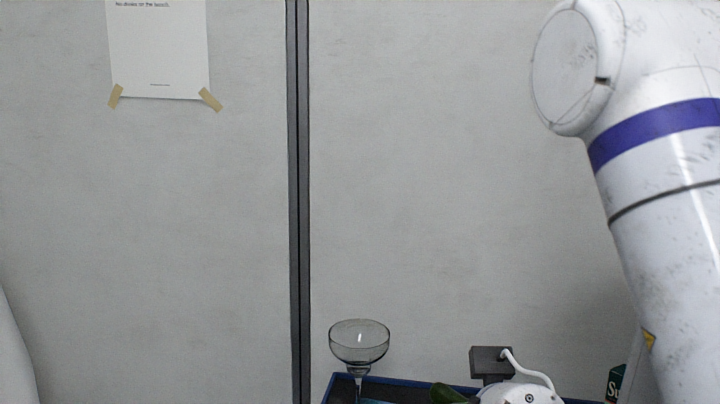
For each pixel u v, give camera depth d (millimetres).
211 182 1222
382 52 1090
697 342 406
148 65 1169
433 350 1238
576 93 490
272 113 1158
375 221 1182
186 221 1257
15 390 1255
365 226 1189
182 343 1344
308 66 1128
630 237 458
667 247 429
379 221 1181
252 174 1201
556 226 1121
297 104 1140
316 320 1267
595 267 1130
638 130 457
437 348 1235
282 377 1322
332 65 1112
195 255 1275
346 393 1222
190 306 1313
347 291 1235
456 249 1169
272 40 1119
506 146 1097
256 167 1195
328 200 1187
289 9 1094
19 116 1258
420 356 1247
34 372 1443
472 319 1203
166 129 1207
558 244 1130
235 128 1180
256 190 1209
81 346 1396
